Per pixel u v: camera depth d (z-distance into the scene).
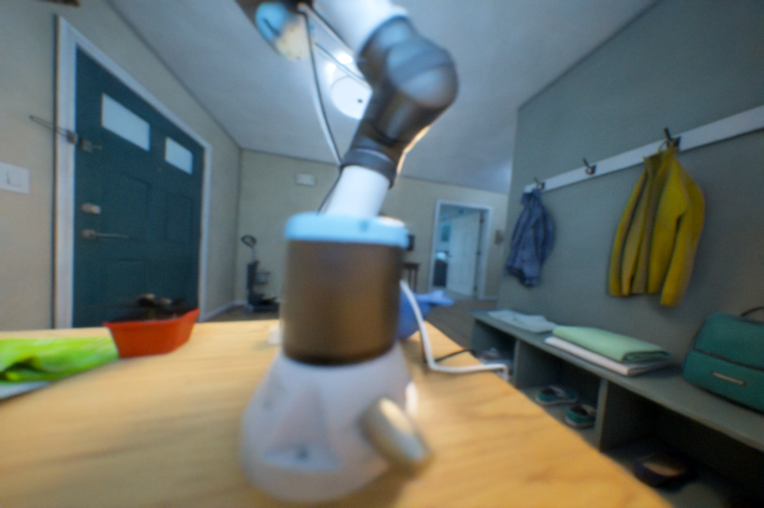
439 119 1.710
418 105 0.183
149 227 1.297
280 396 0.123
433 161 2.467
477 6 0.933
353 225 0.123
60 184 0.853
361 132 0.256
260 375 0.215
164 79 1.322
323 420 0.118
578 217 1.116
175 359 0.237
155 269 1.359
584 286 1.067
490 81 1.322
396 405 0.129
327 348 0.124
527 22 0.986
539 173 1.352
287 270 0.135
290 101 1.587
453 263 4.367
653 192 0.770
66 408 0.161
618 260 0.864
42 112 0.799
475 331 1.361
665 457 0.698
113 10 1.012
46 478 0.113
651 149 0.857
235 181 2.315
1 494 0.105
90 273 0.996
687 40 0.797
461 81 1.332
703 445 0.691
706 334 0.612
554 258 1.222
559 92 1.262
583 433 0.788
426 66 0.168
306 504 0.107
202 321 1.872
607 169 0.993
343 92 1.331
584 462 0.138
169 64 1.312
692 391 0.594
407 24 0.167
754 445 0.434
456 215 4.692
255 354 0.257
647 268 0.777
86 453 0.128
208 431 0.147
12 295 0.756
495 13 0.956
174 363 0.229
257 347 0.275
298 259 0.127
